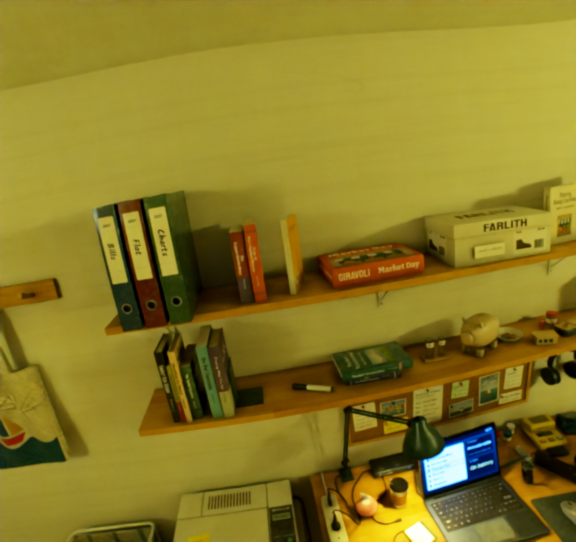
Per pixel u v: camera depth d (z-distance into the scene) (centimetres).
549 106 115.7
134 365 125.6
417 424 103.2
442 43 108.0
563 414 138.7
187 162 110.9
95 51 95.9
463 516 109.9
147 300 90.6
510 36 108.9
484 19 105.0
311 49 105.6
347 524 116.5
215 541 113.3
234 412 107.5
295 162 113.8
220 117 108.5
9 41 88.3
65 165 107.4
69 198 110.0
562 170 121.9
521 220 100.2
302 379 122.4
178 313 92.1
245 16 95.4
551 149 119.6
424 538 105.7
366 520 116.8
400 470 133.8
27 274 114.4
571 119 117.5
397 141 114.7
